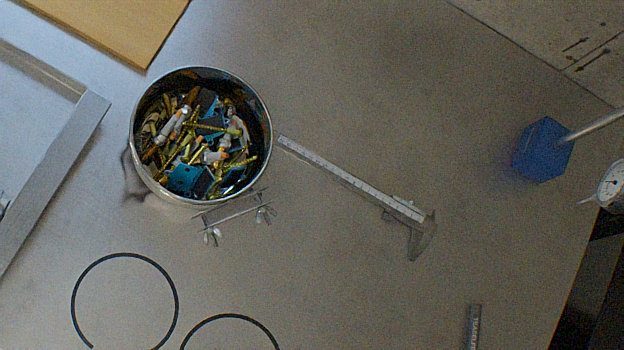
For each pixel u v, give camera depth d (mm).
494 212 879
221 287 833
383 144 893
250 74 906
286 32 925
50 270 825
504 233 873
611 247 1267
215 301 828
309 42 924
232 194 856
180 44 911
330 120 897
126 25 900
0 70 881
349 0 945
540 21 888
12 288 816
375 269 850
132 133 805
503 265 861
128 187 857
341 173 874
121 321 815
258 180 870
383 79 917
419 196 878
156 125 863
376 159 887
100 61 897
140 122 874
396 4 949
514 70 936
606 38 840
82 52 899
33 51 895
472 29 947
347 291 841
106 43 891
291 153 878
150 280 829
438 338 832
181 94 872
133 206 851
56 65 892
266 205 807
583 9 824
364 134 895
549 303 852
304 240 854
